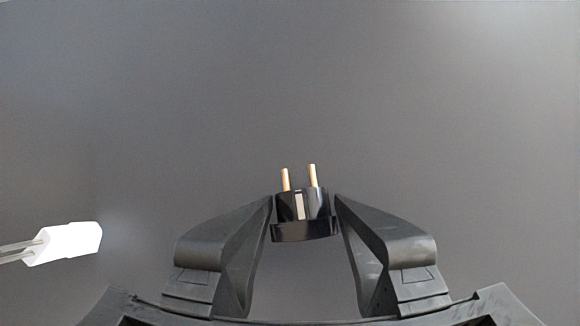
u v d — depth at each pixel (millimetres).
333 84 171
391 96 164
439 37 167
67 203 194
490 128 151
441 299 55
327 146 165
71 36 243
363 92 167
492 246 138
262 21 188
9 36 258
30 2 264
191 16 203
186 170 176
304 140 168
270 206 138
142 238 173
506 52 157
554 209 132
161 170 179
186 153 178
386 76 167
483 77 157
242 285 95
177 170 177
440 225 147
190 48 194
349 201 122
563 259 126
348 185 159
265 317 152
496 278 133
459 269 140
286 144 169
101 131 198
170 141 182
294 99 173
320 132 167
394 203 154
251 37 187
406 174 155
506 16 162
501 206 141
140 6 226
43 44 248
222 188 170
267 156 169
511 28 159
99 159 193
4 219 205
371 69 169
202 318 54
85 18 245
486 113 153
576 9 154
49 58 242
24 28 258
